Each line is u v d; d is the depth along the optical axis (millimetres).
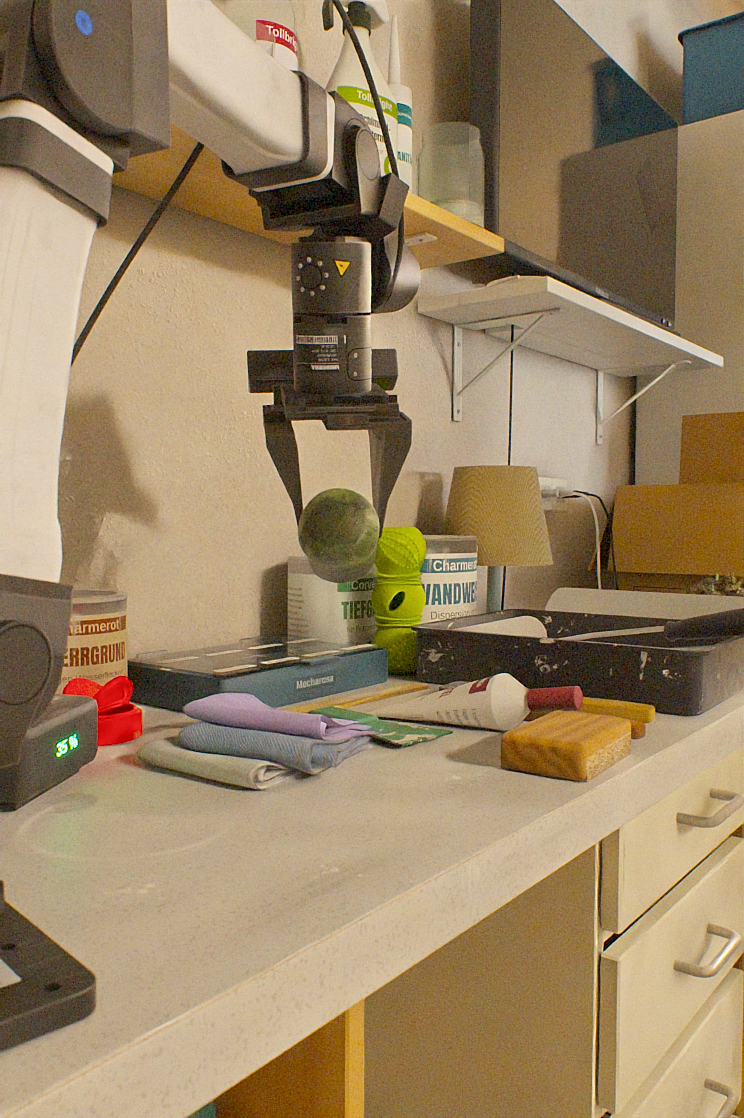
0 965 328
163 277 974
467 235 1079
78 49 376
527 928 782
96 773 617
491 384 1519
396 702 859
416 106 1329
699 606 1123
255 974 345
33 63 370
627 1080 752
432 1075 849
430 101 1357
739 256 1833
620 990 735
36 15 366
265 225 640
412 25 1316
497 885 489
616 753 645
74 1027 309
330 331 631
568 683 861
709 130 1862
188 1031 319
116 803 552
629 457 1993
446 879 449
